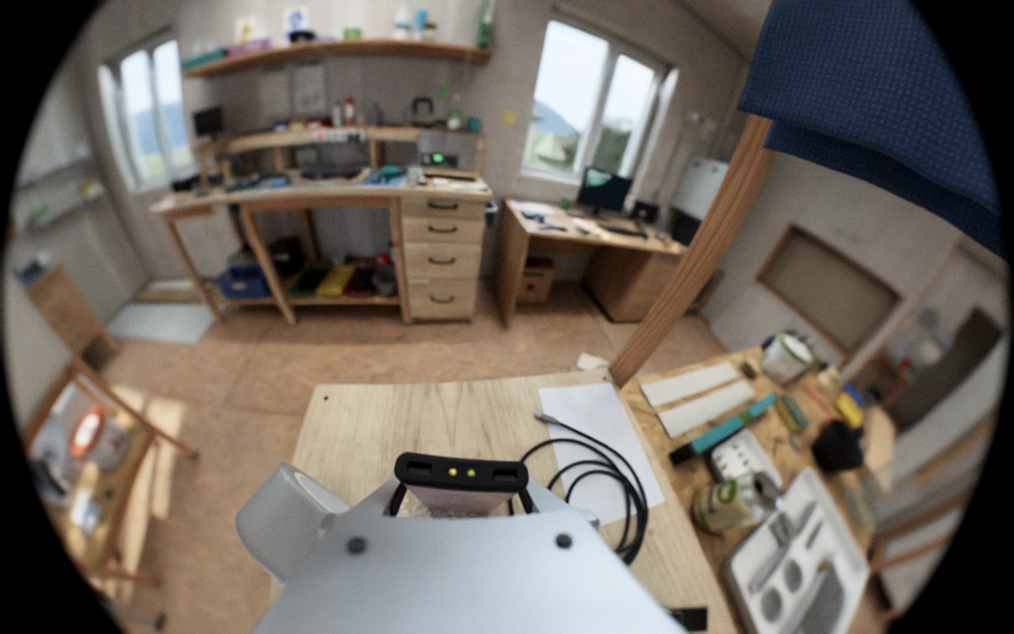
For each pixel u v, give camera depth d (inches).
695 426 13.80
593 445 10.21
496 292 76.43
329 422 8.85
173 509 13.24
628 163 68.72
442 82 43.82
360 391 10.45
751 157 5.68
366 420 9.41
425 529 2.30
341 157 48.96
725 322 75.11
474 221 44.77
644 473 9.17
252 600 10.89
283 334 47.97
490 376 51.29
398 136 44.71
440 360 52.39
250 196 29.52
